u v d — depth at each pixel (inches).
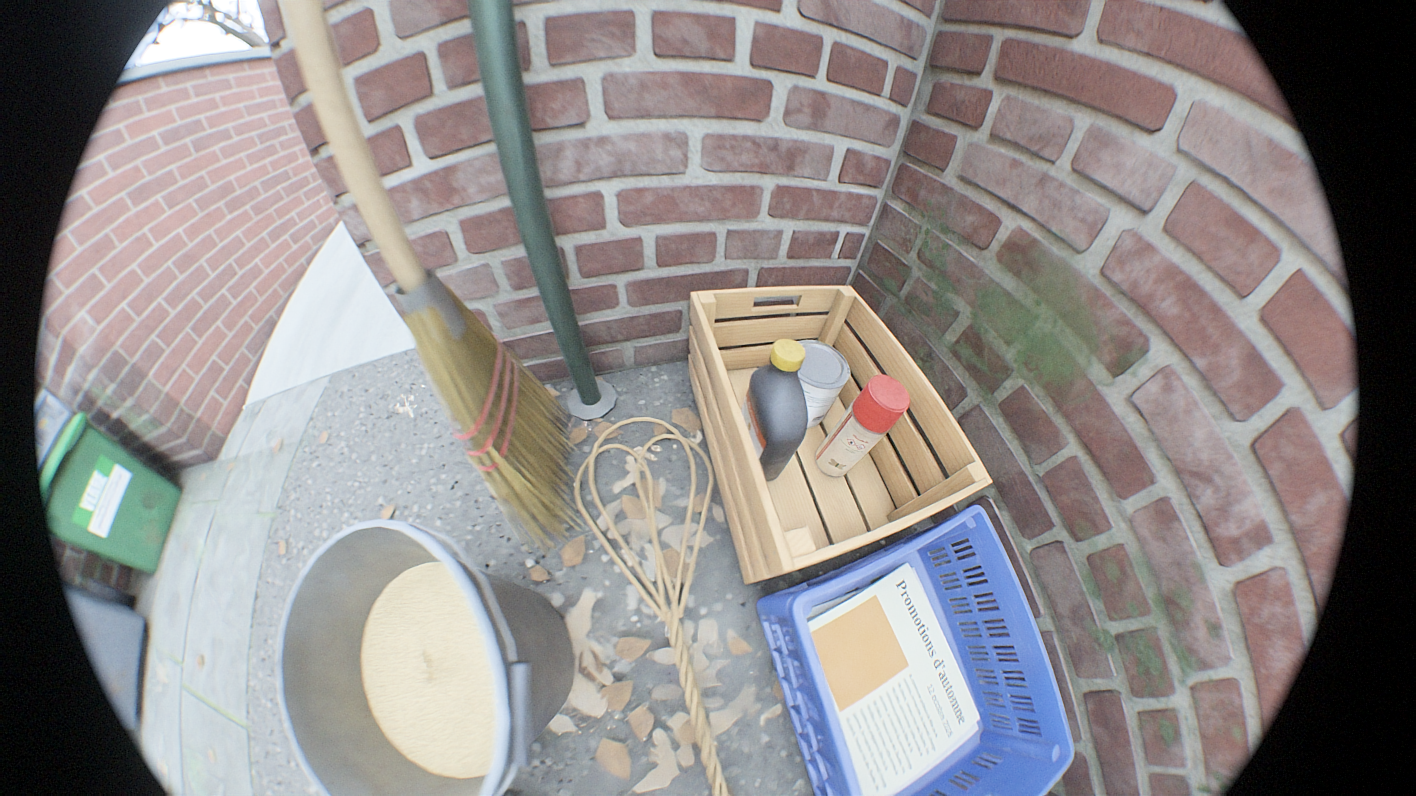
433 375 8.76
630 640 13.46
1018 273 9.84
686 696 11.44
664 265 18.25
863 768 7.88
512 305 17.35
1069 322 7.94
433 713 6.19
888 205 16.58
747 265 19.78
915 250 15.83
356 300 28.57
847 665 11.40
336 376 23.66
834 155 14.25
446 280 14.38
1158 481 4.39
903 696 9.99
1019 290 10.09
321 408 20.89
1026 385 10.66
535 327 19.34
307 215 28.63
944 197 12.46
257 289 20.83
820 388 18.08
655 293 19.77
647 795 8.37
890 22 7.60
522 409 14.55
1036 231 8.33
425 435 20.36
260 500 13.41
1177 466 3.63
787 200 16.24
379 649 7.09
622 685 11.98
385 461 18.52
